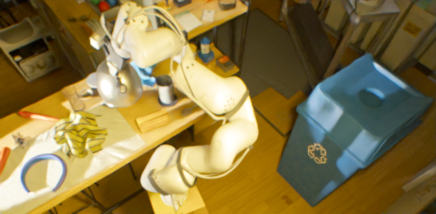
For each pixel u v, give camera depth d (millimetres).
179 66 641
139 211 1944
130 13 651
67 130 974
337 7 2510
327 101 1299
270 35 2719
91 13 1576
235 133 645
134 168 2086
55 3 1608
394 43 2300
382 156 2164
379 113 1281
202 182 2046
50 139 1036
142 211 1944
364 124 1229
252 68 2529
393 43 2306
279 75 2490
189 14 1427
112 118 1080
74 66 2355
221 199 1992
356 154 1318
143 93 1137
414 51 2184
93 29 1454
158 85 1063
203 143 2189
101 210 1943
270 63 2551
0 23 2484
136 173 2069
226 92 620
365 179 2077
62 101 1113
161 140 1059
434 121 2315
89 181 975
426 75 2531
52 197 939
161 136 1050
